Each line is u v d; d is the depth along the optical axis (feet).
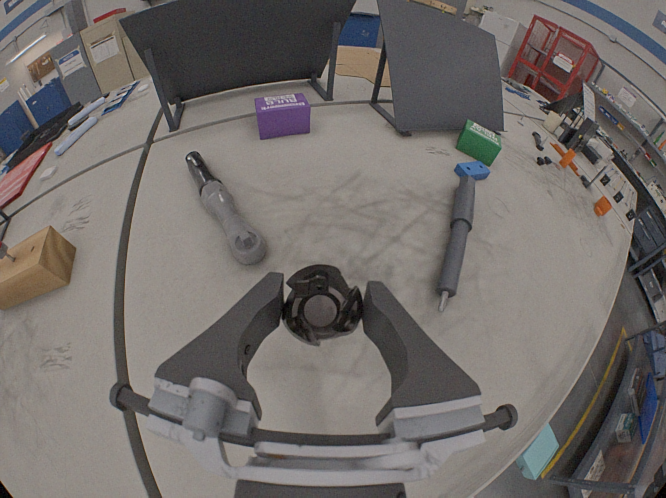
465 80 1.504
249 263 0.814
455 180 1.312
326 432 0.588
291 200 1.084
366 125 1.543
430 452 0.191
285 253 0.929
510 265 1.004
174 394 0.202
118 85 4.245
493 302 0.885
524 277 0.972
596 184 1.936
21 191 0.925
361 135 1.457
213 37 1.041
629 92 3.509
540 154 1.875
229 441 0.195
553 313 0.864
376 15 5.447
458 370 0.276
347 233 1.011
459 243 0.922
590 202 1.586
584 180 1.798
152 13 0.631
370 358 0.737
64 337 0.553
